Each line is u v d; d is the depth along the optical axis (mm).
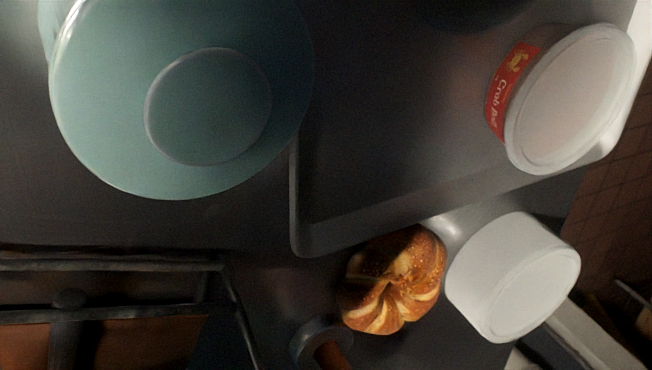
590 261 2846
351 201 424
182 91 201
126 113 210
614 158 2394
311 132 369
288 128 252
